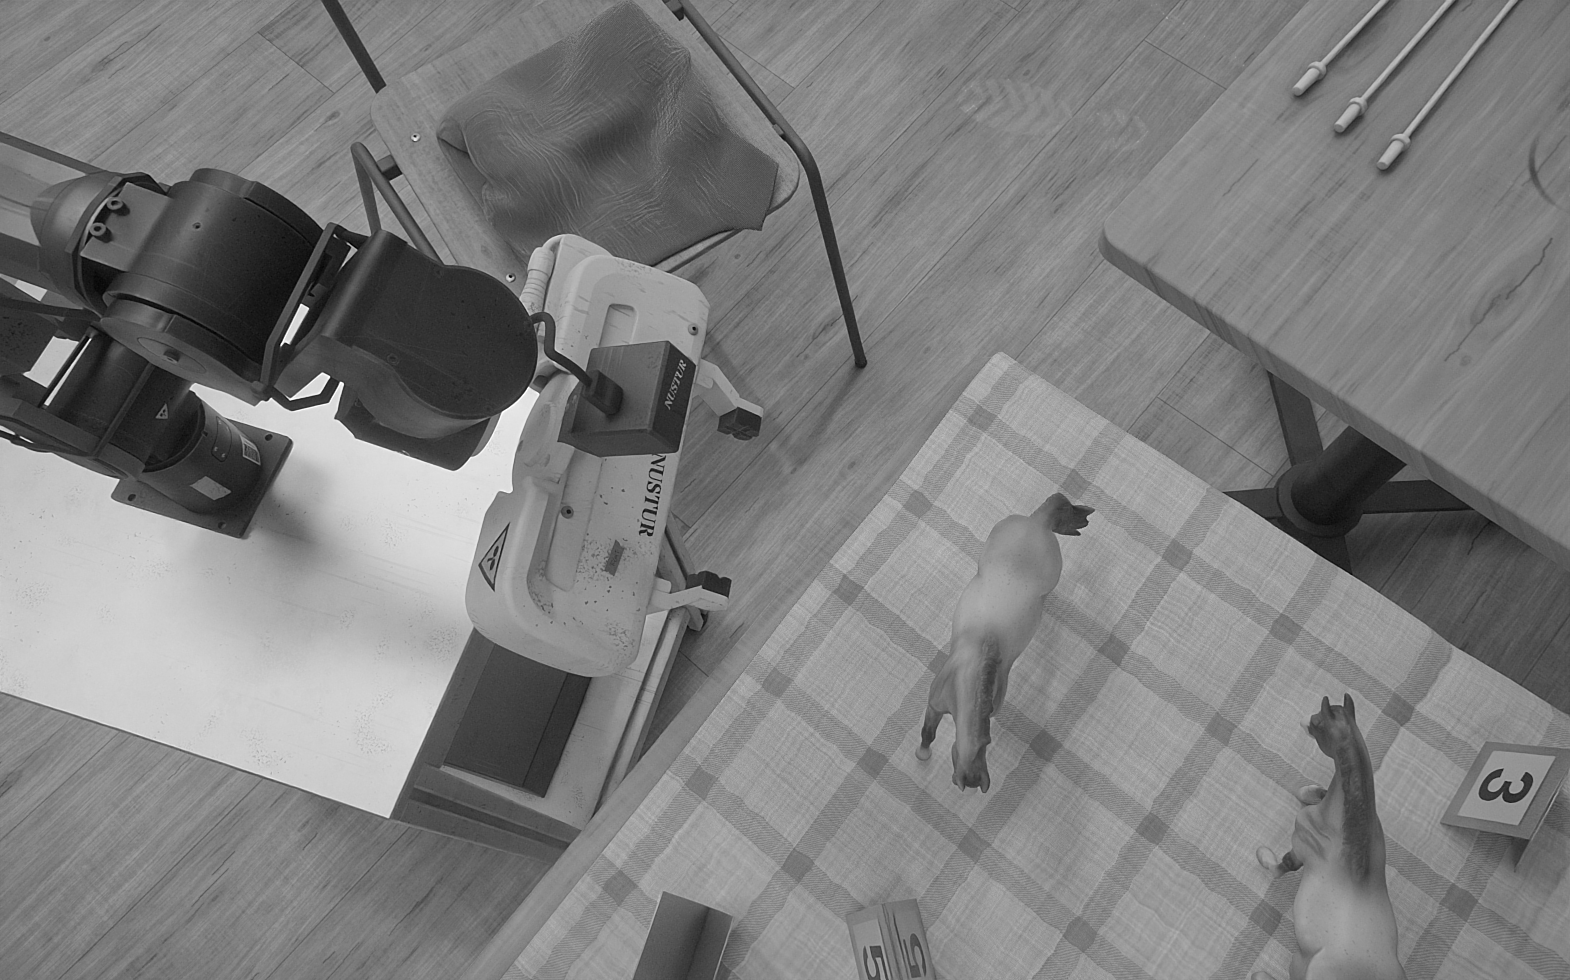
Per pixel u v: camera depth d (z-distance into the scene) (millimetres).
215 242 457
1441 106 970
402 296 437
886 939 705
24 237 462
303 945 1480
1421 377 885
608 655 527
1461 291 909
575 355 551
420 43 1989
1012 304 1760
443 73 1391
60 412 719
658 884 778
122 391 729
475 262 1296
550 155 1278
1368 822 640
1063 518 768
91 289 468
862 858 777
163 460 773
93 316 505
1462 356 890
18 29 2027
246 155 1920
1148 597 832
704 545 1644
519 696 1325
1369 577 1584
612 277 571
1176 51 1912
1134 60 1909
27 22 2032
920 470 875
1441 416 873
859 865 776
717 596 578
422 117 1369
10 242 463
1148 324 1737
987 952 754
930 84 1913
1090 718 803
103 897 1513
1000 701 705
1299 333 903
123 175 468
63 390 728
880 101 1906
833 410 1710
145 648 823
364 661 812
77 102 1970
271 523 852
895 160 1864
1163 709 804
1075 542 849
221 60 1991
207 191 462
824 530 1643
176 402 759
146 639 825
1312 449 1596
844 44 1950
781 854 781
